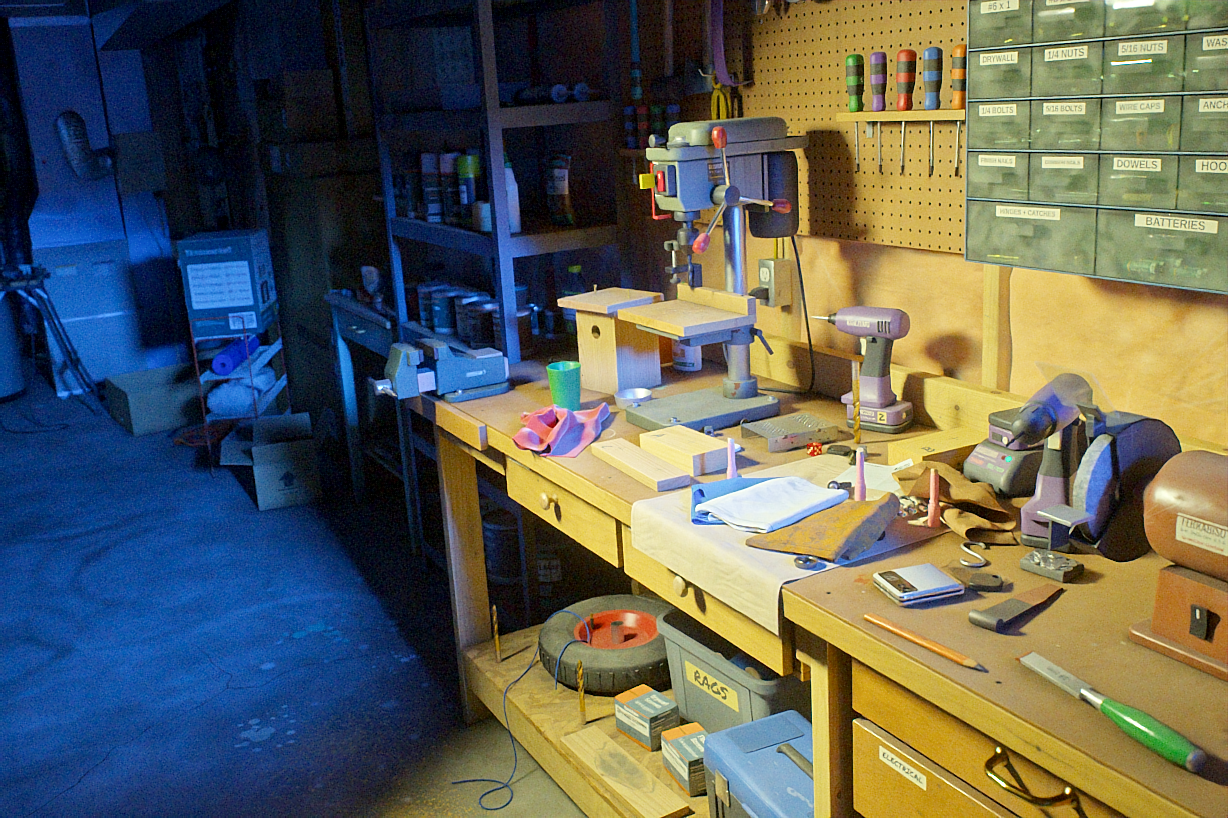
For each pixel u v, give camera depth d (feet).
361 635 11.666
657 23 9.249
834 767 5.224
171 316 23.790
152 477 17.310
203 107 27.067
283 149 16.409
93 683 11.036
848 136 7.490
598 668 8.641
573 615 9.428
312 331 17.228
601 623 9.475
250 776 9.309
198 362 21.745
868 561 5.253
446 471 9.328
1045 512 4.469
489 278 13.867
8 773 9.587
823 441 6.991
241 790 9.124
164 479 17.174
